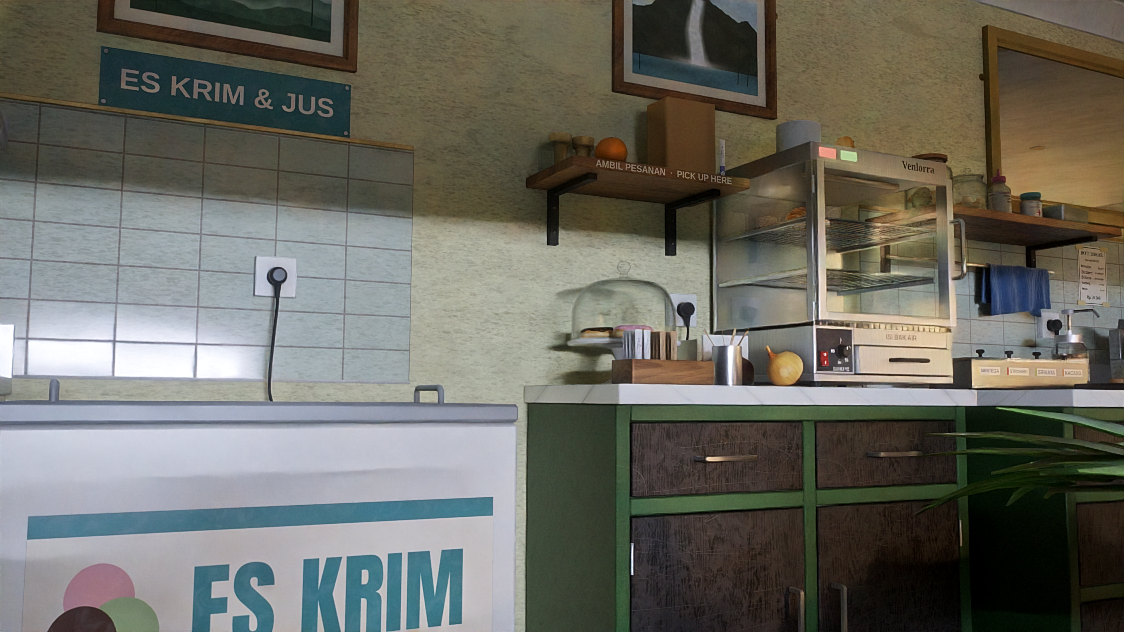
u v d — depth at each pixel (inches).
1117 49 133.66
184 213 76.18
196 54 77.64
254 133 79.13
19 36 71.95
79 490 50.20
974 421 93.96
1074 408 86.31
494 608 60.15
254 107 79.10
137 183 74.78
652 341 77.97
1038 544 87.13
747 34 103.46
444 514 59.11
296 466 55.32
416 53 86.27
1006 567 89.99
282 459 55.00
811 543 81.50
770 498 79.92
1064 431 85.45
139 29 75.02
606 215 94.00
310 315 80.07
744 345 87.02
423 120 86.09
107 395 72.79
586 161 81.96
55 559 49.45
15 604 48.52
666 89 97.90
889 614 84.84
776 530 79.90
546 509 83.80
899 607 85.43
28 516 49.05
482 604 59.78
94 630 50.00
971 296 116.38
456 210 86.87
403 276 84.00
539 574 84.45
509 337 88.29
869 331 87.28
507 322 88.31
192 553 52.43
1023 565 88.40
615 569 72.82
